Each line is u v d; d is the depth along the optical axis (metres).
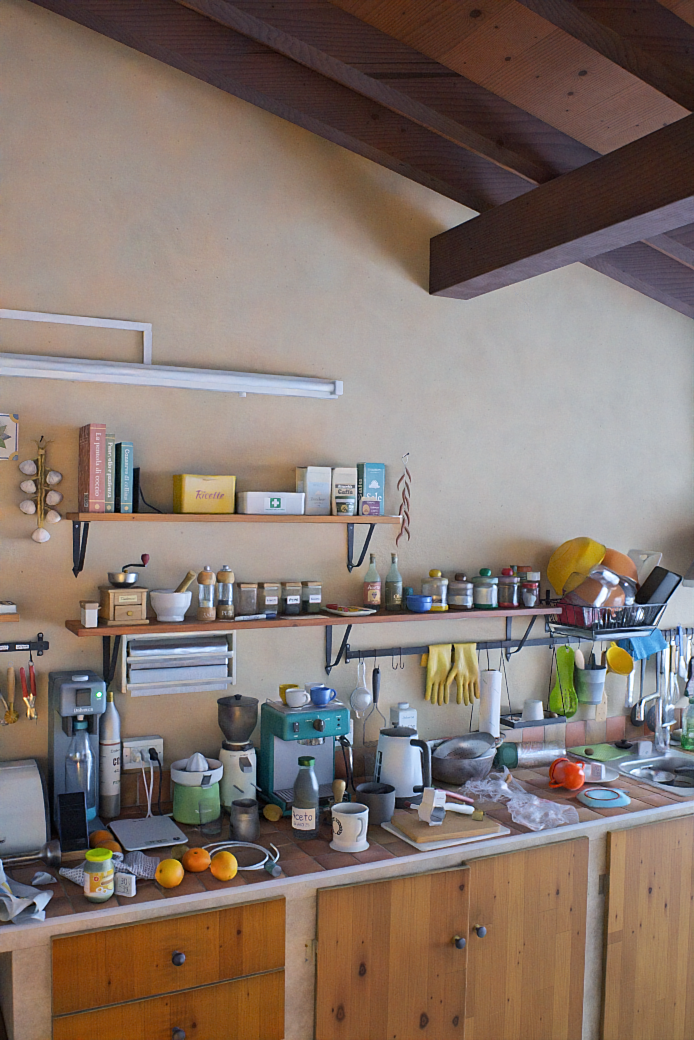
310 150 2.927
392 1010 2.277
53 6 2.307
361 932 2.239
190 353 2.761
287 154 2.891
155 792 2.722
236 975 2.098
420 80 2.389
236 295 2.823
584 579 3.188
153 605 2.607
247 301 2.840
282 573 2.911
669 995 2.741
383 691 3.085
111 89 2.635
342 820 2.359
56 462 2.589
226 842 2.400
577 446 3.448
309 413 2.944
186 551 2.767
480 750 3.081
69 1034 1.925
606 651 3.531
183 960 2.005
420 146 2.752
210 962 2.069
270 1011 2.138
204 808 2.527
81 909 1.979
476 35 2.268
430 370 3.146
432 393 3.151
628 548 3.574
